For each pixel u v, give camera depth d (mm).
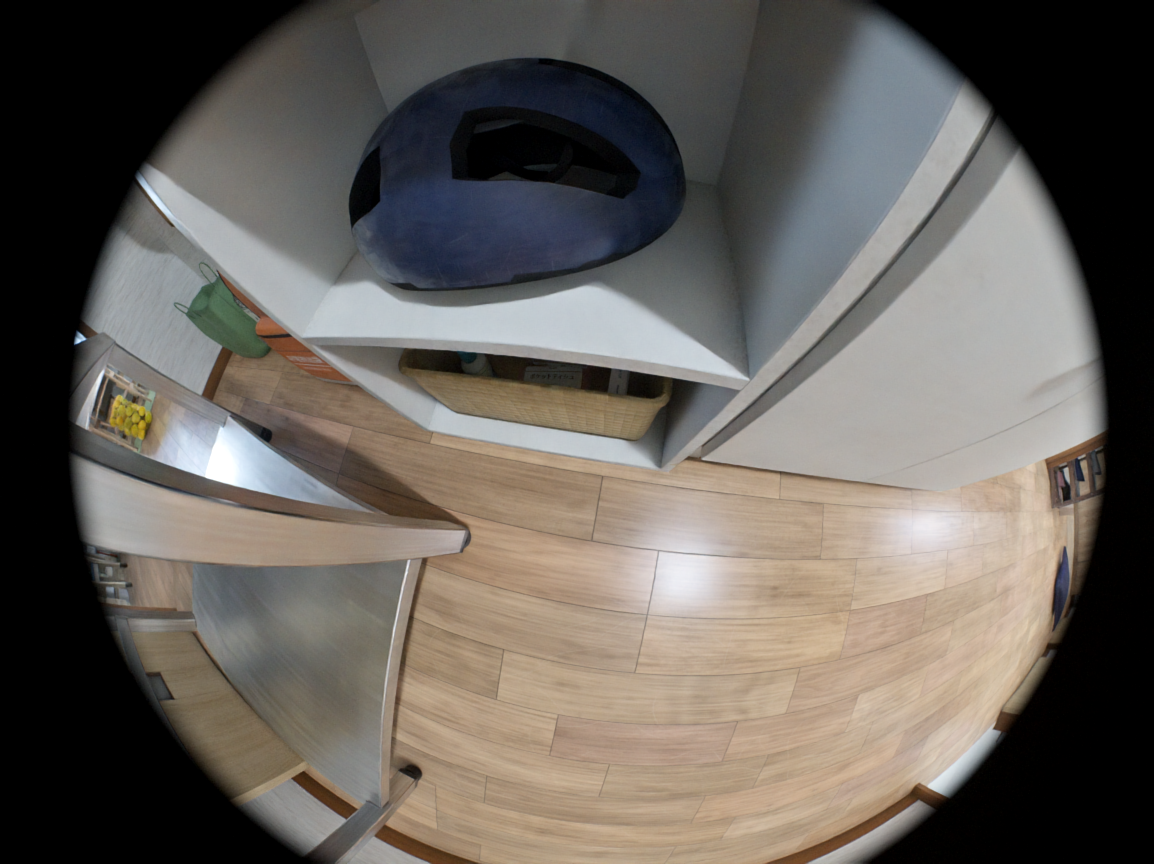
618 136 115
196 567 251
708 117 188
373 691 229
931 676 255
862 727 258
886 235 60
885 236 60
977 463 203
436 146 101
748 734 308
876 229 60
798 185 106
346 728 198
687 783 276
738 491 461
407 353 356
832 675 329
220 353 585
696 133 210
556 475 479
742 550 429
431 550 319
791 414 232
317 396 547
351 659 242
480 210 128
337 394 546
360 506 311
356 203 155
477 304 205
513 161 245
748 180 174
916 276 74
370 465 490
